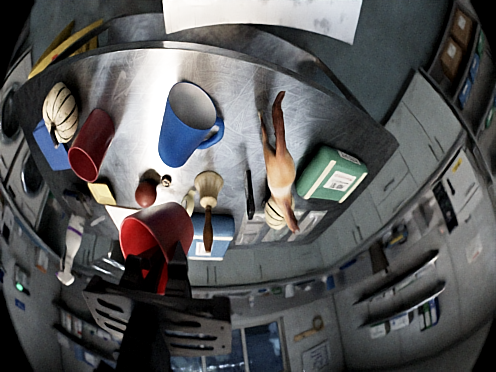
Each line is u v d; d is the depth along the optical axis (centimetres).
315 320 238.4
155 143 32.2
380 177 151.9
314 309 249.0
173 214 22.4
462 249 61.2
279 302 240.5
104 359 92.0
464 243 59.5
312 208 63.7
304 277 210.7
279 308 235.2
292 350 203.2
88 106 20.6
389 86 118.5
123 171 35.1
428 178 92.0
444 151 72.4
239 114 31.7
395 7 60.8
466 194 46.4
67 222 122.6
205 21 26.2
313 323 234.7
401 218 123.2
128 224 19.4
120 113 24.9
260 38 76.5
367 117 37.2
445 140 70.2
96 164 20.6
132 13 58.4
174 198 46.3
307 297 256.8
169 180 39.4
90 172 22.8
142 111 26.4
